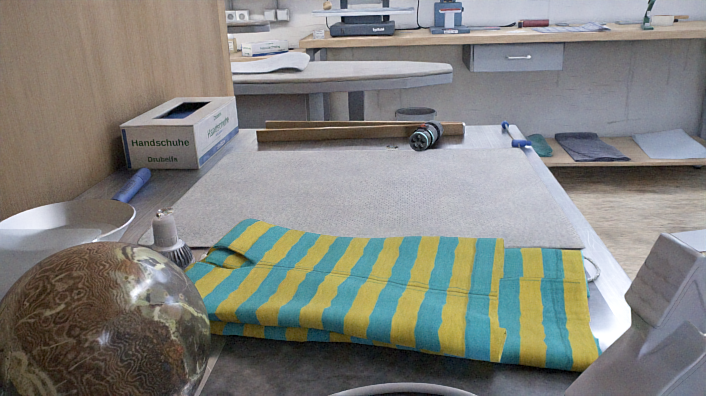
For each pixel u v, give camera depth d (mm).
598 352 427
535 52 3028
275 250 595
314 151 1016
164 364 328
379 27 3123
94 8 902
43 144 775
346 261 573
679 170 3656
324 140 1096
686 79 3568
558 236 648
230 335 491
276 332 479
